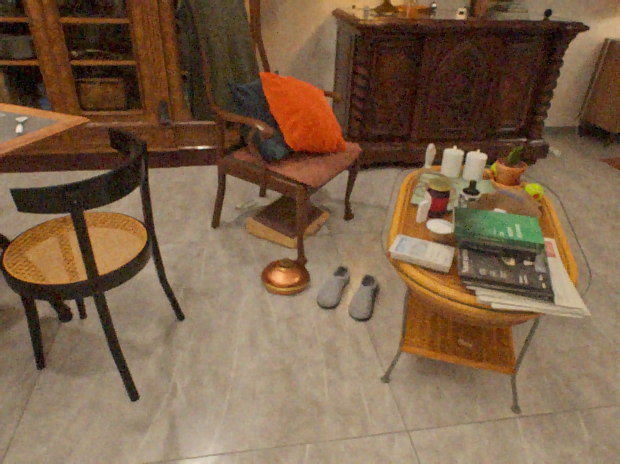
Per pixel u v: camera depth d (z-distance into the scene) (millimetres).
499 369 1496
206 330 1812
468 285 1240
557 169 3323
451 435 1448
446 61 2895
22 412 1471
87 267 1267
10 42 2645
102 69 3139
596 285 2144
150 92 2852
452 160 1835
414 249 1378
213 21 1916
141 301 1947
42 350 1589
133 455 1358
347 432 1445
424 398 1565
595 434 1467
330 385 1600
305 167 2072
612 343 1820
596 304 2024
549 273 1294
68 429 1424
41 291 1304
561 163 3423
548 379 1653
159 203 2695
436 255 1354
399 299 2012
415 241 1417
